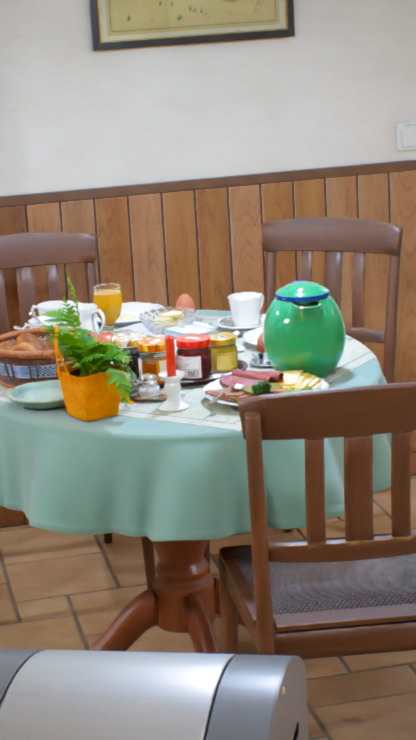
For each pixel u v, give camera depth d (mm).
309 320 3371
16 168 4654
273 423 2797
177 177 4760
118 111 4678
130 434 3139
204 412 3248
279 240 4476
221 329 3927
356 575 3114
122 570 4503
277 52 4736
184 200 4775
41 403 3301
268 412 2788
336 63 4781
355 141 4849
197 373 3444
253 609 3032
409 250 4960
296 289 3402
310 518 2871
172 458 3105
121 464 3152
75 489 3171
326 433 2801
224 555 3305
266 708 1895
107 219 4739
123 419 3238
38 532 4834
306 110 4795
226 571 3295
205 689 1940
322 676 3796
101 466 3162
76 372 3287
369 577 3103
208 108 4732
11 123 4622
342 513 3149
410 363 5047
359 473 2841
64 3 4575
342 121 4826
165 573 3725
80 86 4639
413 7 4791
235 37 4676
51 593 4372
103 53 4631
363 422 2794
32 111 4626
